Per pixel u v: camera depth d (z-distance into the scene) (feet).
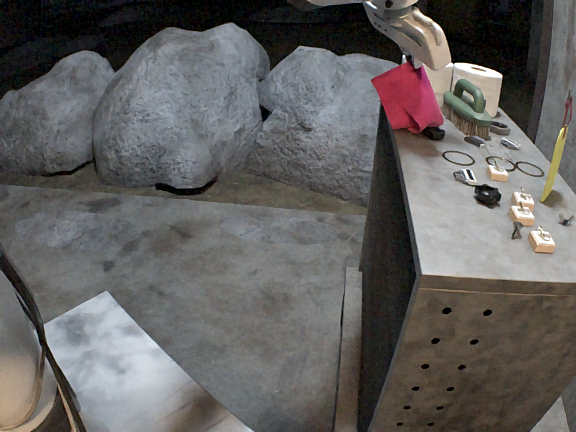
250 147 7.614
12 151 7.104
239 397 3.548
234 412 3.405
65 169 7.120
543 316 1.380
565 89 3.895
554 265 1.366
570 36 3.553
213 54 7.206
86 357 1.547
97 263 5.059
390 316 2.087
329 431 3.262
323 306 4.593
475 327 1.443
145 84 6.544
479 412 1.758
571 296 1.313
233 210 6.236
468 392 1.668
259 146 7.059
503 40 33.393
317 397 3.574
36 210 6.096
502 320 1.411
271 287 4.838
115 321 1.742
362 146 6.398
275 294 4.740
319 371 3.832
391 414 1.809
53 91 7.442
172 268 5.059
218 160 6.983
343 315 3.861
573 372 1.556
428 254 1.426
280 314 4.474
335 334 4.242
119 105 6.692
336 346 4.104
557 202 1.788
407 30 1.948
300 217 6.120
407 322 1.471
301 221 6.018
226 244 5.518
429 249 1.451
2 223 5.729
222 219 6.019
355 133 6.415
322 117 6.539
